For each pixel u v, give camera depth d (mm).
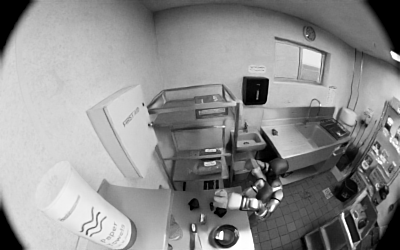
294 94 1416
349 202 791
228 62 1247
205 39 1108
